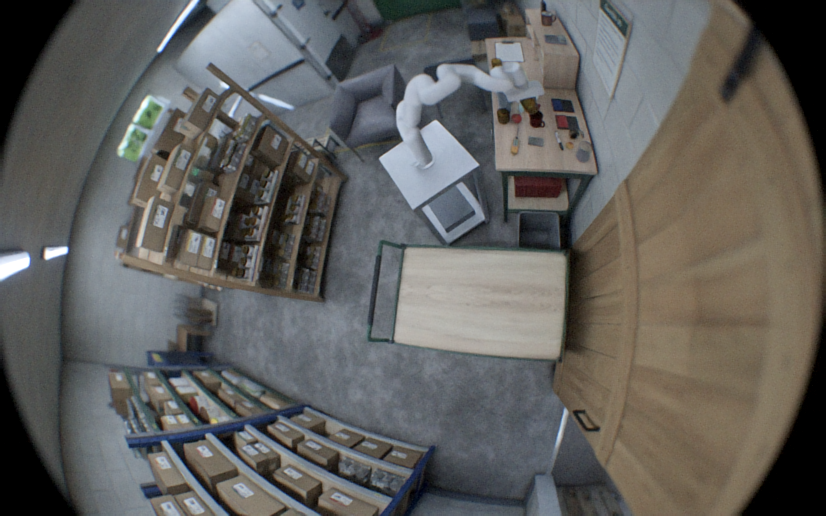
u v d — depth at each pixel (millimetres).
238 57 2489
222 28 1885
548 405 1680
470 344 1205
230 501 739
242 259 1754
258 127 1662
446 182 1421
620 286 795
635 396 515
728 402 139
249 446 1323
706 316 278
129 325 2177
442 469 1816
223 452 1101
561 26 1068
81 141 665
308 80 3180
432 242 2362
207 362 2973
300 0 2164
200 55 2221
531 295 1156
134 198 1189
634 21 372
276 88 3291
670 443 264
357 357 2358
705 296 291
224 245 1763
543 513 985
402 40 3350
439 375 2063
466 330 1229
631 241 689
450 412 1947
